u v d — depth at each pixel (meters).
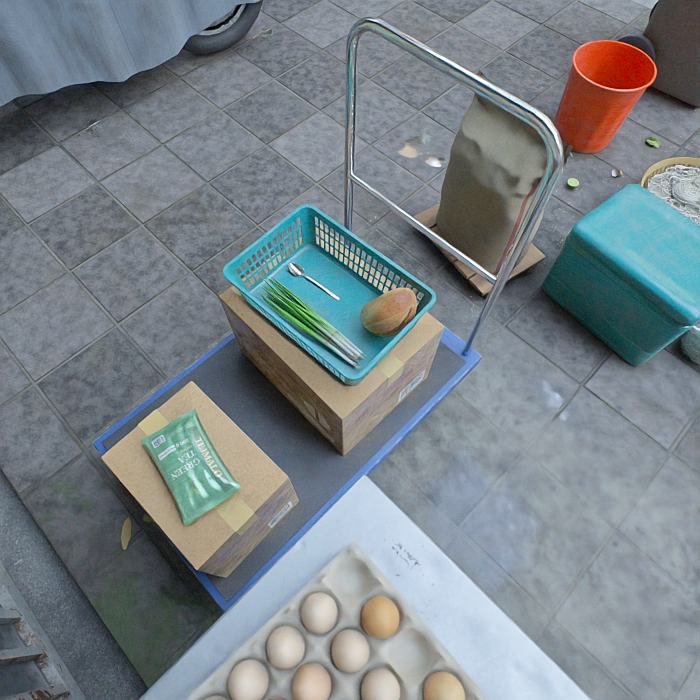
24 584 1.398
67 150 2.022
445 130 2.087
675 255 1.402
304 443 1.292
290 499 1.135
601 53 1.916
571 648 1.231
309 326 1.114
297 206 1.891
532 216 0.922
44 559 1.428
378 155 2.018
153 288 1.716
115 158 2.003
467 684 0.538
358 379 0.956
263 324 1.132
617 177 1.967
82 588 1.285
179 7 1.986
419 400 1.349
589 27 2.430
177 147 2.034
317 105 2.156
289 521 1.203
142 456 1.021
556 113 2.140
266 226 1.845
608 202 1.489
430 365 1.302
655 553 1.332
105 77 1.943
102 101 2.161
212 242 1.808
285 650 0.522
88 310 1.674
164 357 1.595
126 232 1.828
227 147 2.035
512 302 1.697
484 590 1.289
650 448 1.464
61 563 1.424
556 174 0.835
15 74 1.784
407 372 1.166
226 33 2.252
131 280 1.730
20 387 1.544
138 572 1.303
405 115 2.131
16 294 1.701
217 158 2.006
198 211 1.876
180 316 1.665
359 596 0.587
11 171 1.968
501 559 1.322
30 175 1.958
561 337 1.635
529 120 0.802
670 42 2.028
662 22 1.998
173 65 2.280
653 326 1.421
